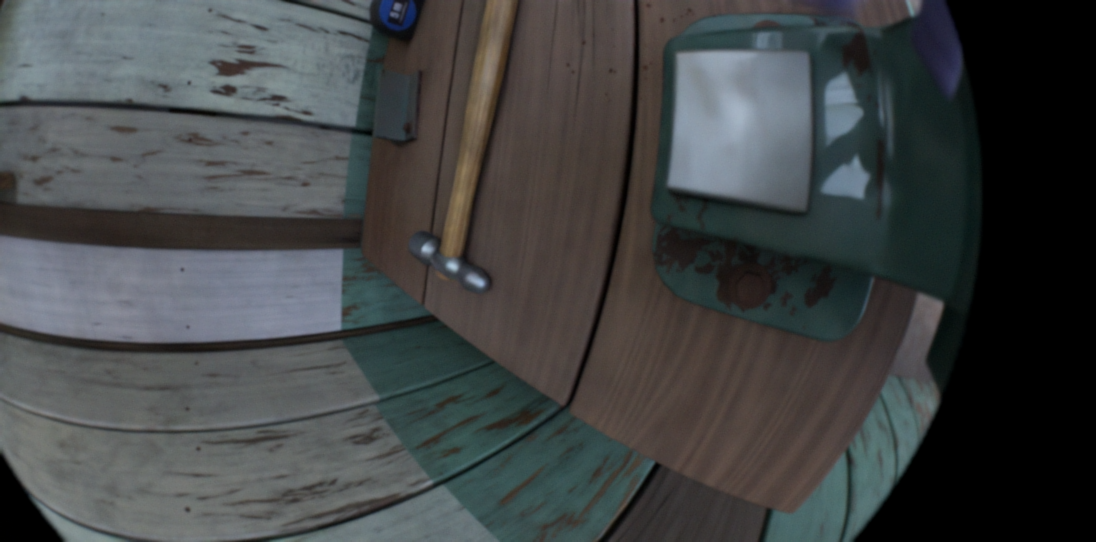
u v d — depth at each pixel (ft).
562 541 0.547
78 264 0.723
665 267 0.468
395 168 1.369
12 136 0.376
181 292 1.106
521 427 1.133
